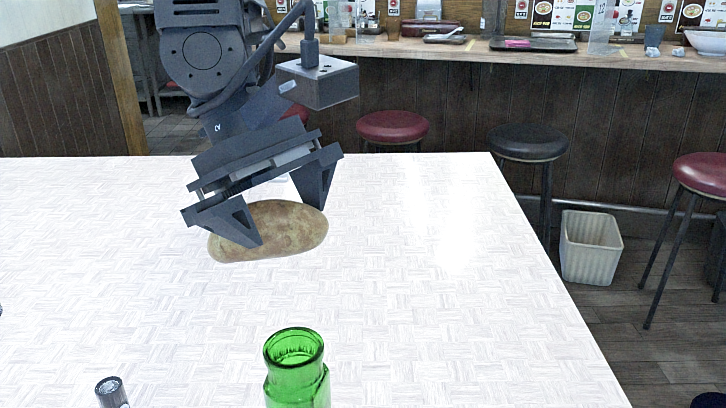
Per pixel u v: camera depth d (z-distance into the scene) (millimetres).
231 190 443
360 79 2578
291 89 353
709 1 2073
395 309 781
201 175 438
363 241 958
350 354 698
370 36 2378
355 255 916
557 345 708
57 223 1036
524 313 769
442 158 1310
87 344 723
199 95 382
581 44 2131
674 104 2219
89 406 626
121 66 3146
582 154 2421
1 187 1193
